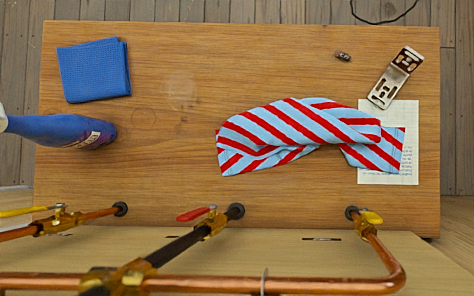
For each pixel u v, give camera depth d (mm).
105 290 178
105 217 500
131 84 510
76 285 194
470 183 1301
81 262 317
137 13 1332
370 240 313
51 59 511
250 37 513
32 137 383
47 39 513
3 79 1318
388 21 1323
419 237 453
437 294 254
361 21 1332
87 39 513
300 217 500
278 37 513
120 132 506
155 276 199
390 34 514
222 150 502
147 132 506
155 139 506
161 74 510
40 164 503
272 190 502
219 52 512
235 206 501
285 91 509
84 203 501
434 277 292
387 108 507
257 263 324
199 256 344
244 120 482
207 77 510
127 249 366
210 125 507
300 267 314
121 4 1334
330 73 511
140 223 499
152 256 236
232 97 509
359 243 412
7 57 1323
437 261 341
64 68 497
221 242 405
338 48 513
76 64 499
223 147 500
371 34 514
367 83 510
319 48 513
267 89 509
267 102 509
